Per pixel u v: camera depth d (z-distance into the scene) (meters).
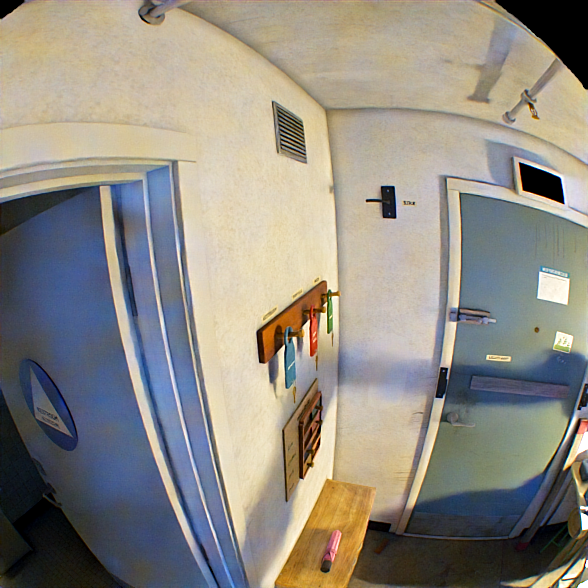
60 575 1.492
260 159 0.683
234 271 0.642
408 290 1.315
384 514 1.825
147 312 0.560
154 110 0.372
